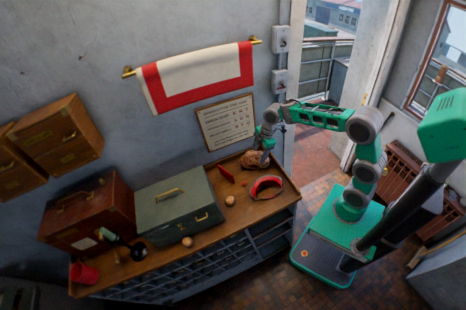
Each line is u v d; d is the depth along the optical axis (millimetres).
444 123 227
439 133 239
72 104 304
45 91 257
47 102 273
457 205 1152
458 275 877
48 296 366
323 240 793
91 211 399
